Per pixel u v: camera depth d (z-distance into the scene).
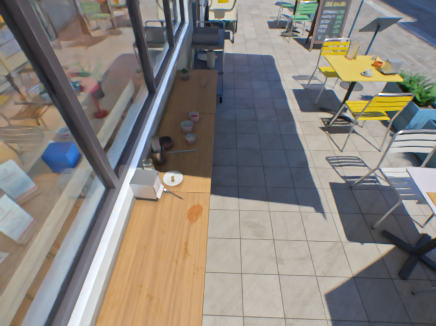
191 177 1.426
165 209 1.271
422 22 6.435
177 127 1.765
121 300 0.971
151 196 1.268
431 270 1.929
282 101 3.695
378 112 2.744
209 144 1.632
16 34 0.698
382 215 2.284
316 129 3.208
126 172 1.399
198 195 1.334
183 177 1.426
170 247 1.125
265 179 2.601
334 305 1.758
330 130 3.192
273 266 1.955
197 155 1.557
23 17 0.663
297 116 3.420
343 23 4.712
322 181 2.579
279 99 3.736
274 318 1.703
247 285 1.855
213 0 4.768
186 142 1.647
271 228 2.192
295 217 2.272
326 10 4.620
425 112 2.807
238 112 3.492
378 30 3.371
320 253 2.029
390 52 5.022
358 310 1.735
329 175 2.639
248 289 1.835
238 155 2.863
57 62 0.795
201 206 1.283
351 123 3.299
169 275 1.037
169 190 1.350
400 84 3.171
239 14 6.989
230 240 2.113
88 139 1.005
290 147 2.959
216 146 2.976
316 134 3.134
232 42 5.382
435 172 1.686
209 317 1.709
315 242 2.097
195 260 1.082
